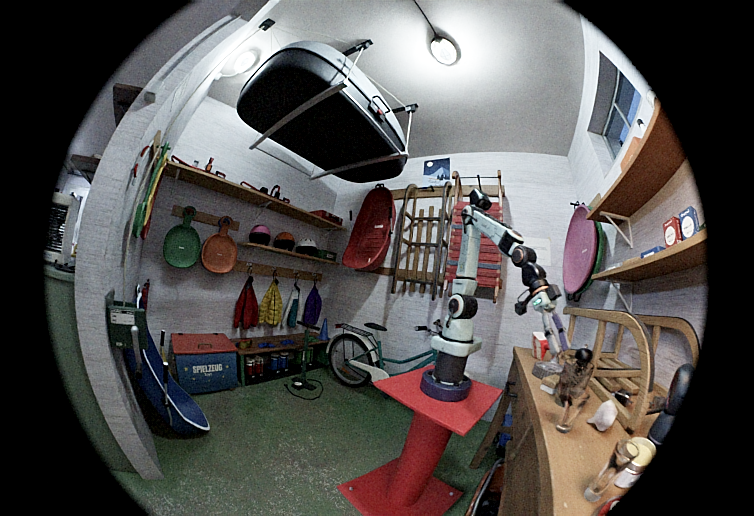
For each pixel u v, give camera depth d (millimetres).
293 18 372
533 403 301
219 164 1178
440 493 557
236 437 716
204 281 1247
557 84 472
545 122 841
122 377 245
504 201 1386
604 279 518
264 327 1767
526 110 830
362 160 1303
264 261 1721
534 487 107
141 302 536
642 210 270
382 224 1861
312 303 2164
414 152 1772
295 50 461
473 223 561
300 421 1073
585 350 303
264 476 529
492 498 436
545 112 753
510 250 392
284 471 610
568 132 792
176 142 774
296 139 1078
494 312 1363
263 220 1653
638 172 175
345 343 2066
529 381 405
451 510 435
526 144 1169
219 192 1246
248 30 344
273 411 1092
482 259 1169
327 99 730
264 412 1047
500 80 685
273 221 1744
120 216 268
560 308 1079
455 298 582
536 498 82
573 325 551
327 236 2368
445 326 591
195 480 284
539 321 1162
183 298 1093
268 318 1716
